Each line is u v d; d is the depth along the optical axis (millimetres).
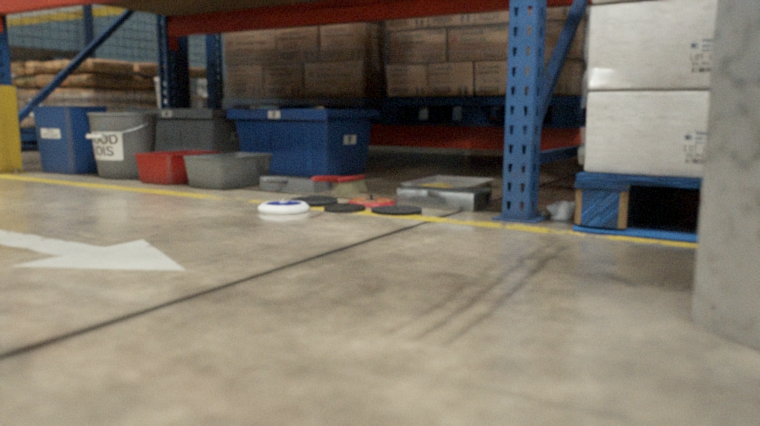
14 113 2987
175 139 3241
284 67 3717
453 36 3177
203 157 2534
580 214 1579
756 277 801
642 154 1496
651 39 1457
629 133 1506
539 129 1740
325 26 3539
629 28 1478
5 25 2957
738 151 816
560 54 1954
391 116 3366
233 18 3469
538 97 1710
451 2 2818
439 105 3476
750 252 807
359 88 3473
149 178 2568
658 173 1483
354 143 2931
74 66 3286
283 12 3294
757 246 798
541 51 1701
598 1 1503
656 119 1472
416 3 2904
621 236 1529
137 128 2728
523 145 1740
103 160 2737
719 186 845
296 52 3648
